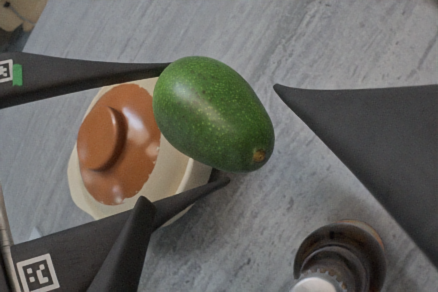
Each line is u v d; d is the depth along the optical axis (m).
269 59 0.388
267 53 0.391
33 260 0.136
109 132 0.332
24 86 0.177
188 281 0.385
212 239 0.380
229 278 0.358
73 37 0.647
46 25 0.744
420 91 0.057
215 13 0.448
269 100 0.377
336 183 0.319
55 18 0.724
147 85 0.358
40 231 0.572
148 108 0.338
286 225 0.338
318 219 0.321
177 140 0.191
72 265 0.142
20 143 0.686
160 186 0.329
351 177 0.312
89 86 0.203
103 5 0.611
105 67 0.203
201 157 0.189
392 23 0.315
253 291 0.340
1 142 0.753
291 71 0.370
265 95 0.381
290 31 0.380
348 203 0.309
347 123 0.070
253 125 0.175
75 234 0.150
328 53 0.349
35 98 0.186
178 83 0.184
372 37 0.325
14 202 0.656
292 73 0.368
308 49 0.363
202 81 0.180
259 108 0.183
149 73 0.221
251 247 0.353
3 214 0.144
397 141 0.052
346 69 0.335
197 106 0.177
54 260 0.140
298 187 0.340
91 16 0.627
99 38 0.589
